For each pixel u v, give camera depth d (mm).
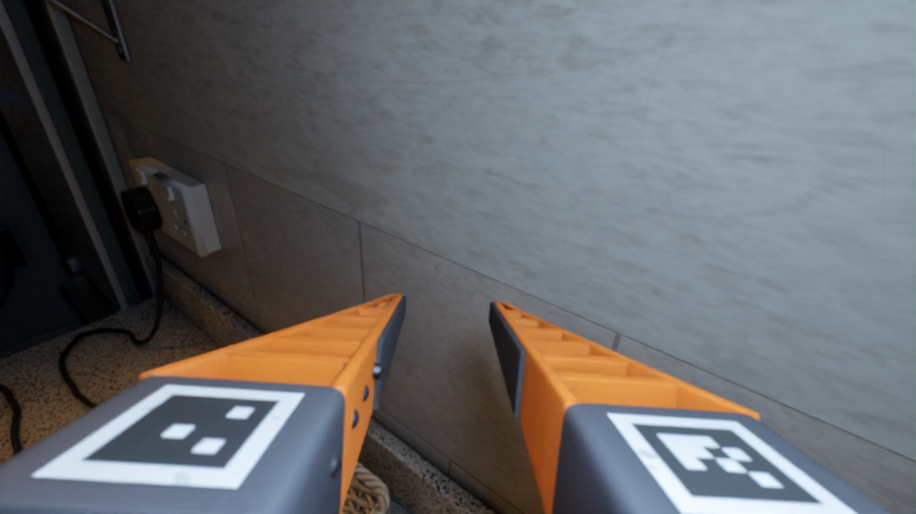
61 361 563
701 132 162
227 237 485
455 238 263
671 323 198
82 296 801
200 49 367
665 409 53
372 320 92
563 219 212
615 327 217
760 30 141
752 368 183
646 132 174
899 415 157
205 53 364
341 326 83
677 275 188
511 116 208
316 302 409
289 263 414
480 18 199
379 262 322
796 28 135
